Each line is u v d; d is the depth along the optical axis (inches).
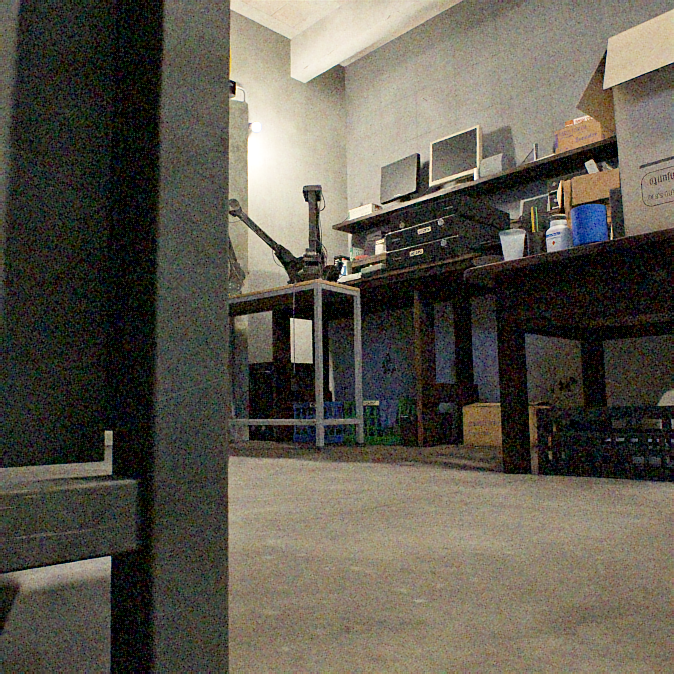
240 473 69.62
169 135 10.98
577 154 129.32
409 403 118.99
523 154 147.09
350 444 123.44
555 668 16.21
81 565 13.98
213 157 11.60
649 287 55.56
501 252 98.85
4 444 10.26
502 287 66.20
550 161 132.98
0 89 10.72
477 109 157.40
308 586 24.51
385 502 46.29
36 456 10.60
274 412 140.37
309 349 160.85
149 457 10.25
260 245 164.71
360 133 187.58
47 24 11.40
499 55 153.59
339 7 164.85
